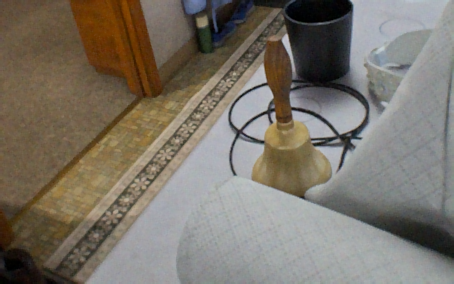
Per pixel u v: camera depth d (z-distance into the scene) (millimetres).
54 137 2246
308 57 673
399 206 398
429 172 366
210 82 2418
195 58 2636
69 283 1608
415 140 367
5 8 3554
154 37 2346
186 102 2325
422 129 359
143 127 2217
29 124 2355
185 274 406
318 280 346
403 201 390
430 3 830
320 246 361
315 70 681
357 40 768
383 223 428
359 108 636
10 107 2497
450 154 347
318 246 361
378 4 852
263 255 369
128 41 2265
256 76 727
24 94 2579
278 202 404
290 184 526
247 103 677
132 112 2320
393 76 594
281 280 357
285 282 355
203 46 2628
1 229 1732
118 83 2539
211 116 2206
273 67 483
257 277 365
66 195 1936
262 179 542
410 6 831
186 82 2462
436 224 400
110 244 1707
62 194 1944
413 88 362
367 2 863
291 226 378
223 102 2277
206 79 2459
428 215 395
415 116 361
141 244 509
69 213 1857
